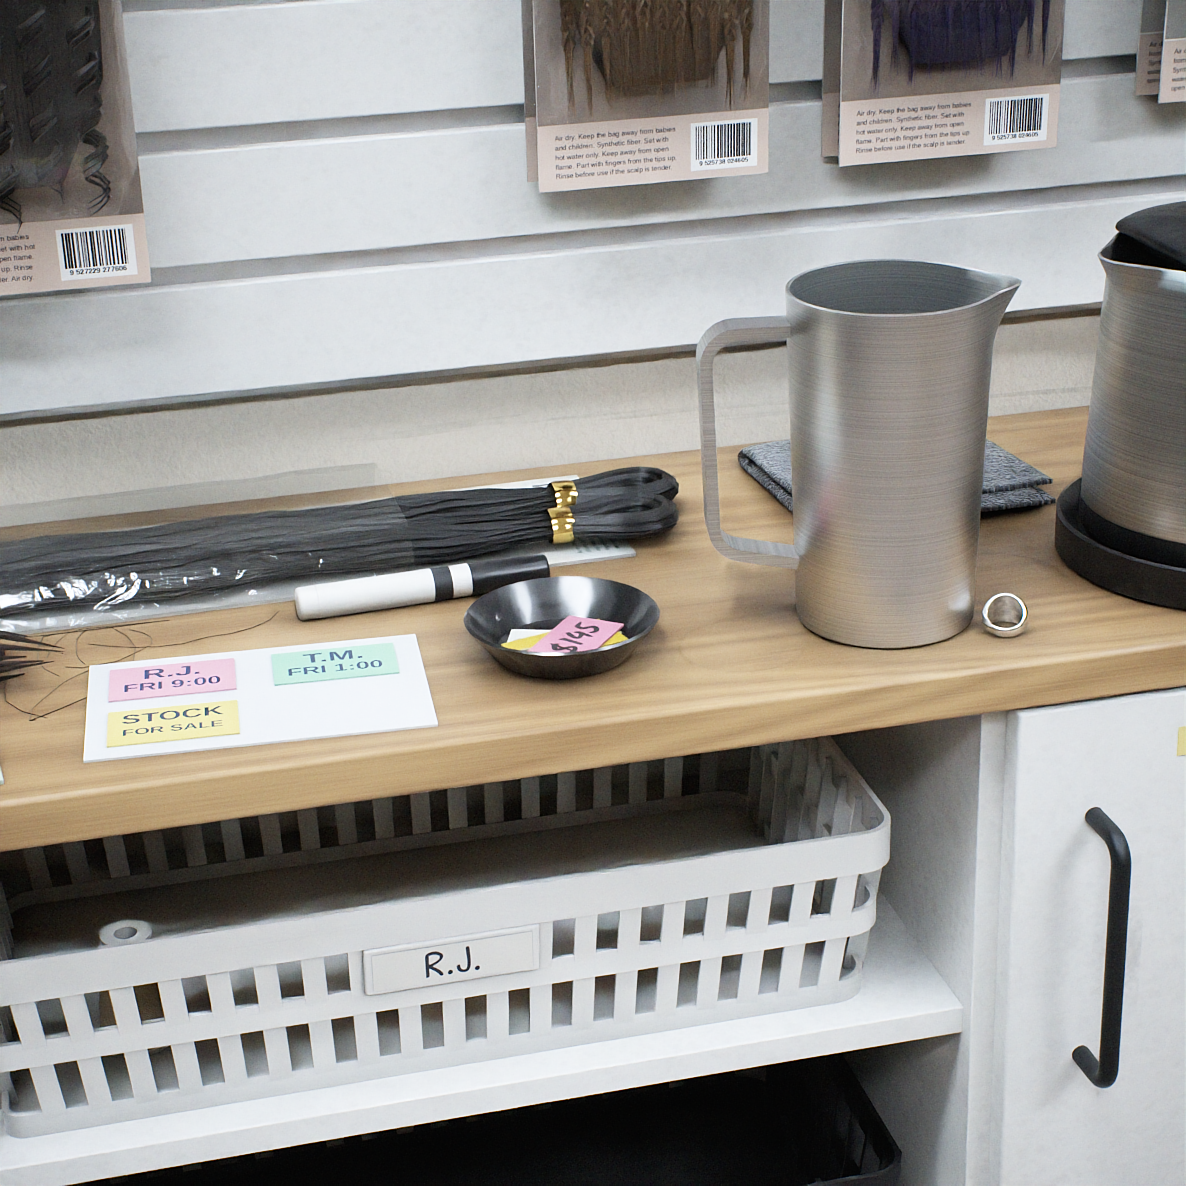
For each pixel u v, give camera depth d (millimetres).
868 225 1374
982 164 1377
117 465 1340
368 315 1321
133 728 1081
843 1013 1226
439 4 1266
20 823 1028
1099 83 1376
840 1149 1375
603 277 1347
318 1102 1167
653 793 1458
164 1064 1195
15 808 1025
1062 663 1127
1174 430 1157
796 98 1344
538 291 1340
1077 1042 1220
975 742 1164
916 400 1086
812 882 1192
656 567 1248
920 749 1245
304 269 1312
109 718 1092
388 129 1294
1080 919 1190
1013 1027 1206
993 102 1319
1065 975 1201
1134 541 1190
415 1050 1182
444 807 1447
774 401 1424
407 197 1302
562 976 1181
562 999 1239
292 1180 1447
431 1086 1177
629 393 1399
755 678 1116
